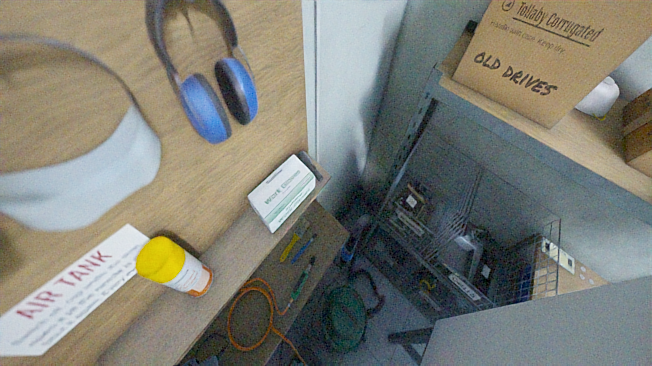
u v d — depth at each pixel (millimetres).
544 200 937
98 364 425
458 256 1127
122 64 251
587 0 390
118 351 424
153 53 271
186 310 468
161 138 326
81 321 355
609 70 416
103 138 268
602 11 385
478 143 1008
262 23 377
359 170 1668
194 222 462
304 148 720
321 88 664
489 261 1118
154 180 347
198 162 400
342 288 1267
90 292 344
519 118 542
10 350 290
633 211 450
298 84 537
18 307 276
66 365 369
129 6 234
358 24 670
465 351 599
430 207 1256
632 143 499
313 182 624
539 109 518
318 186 664
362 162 1625
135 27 246
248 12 347
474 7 768
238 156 480
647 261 799
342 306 1065
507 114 547
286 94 517
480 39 521
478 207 1189
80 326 357
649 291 304
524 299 979
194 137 370
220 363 673
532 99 517
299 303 777
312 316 1467
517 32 472
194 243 492
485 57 534
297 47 475
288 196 567
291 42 453
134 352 425
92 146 263
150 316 457
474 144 1023
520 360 428
